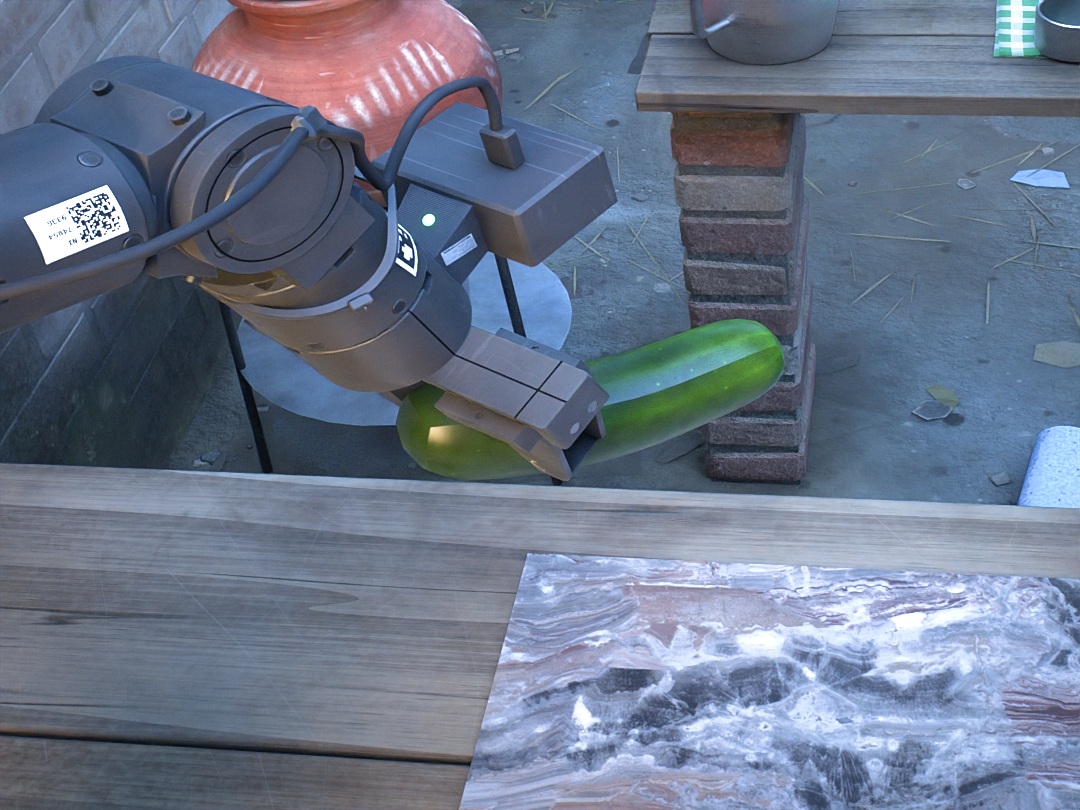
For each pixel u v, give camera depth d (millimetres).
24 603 853
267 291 545
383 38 1797
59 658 823
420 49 1808
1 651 828
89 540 887
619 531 870
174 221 497
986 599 817
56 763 773
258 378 2074
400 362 595
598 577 843
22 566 874
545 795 742
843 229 2575
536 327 2123
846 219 2595
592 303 2464
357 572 857
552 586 840
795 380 2022
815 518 869
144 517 898
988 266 2480
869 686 779
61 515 903
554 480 2149
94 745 780
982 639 797
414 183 628
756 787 739
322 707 789
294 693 797
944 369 2301
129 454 2115
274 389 2055
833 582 831
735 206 1848
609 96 2930
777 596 826
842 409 2247
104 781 763
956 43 1725
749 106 1679
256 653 818
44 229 462
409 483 907
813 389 2260
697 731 764
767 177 1822
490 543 868
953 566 837
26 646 830
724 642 805
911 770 741
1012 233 2542
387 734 775
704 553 854
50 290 468
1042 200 2606
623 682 789
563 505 887
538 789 744
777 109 1678
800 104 1671
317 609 839
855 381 2291
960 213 2591
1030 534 851
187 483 917
